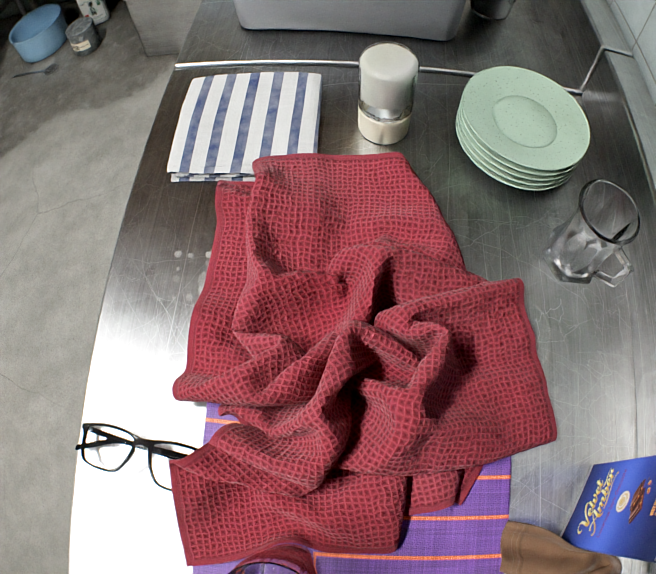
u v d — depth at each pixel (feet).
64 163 4.998
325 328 1.479
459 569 1.215
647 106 1.470
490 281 1.542
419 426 1.171
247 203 1.587
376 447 1.207
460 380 1.368
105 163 4.961
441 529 1.263
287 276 1.419
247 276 1.508
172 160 1.690
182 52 1.973
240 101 1.808
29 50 5.505
